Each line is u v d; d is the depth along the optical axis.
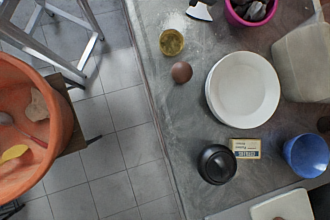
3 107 0.879
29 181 0.594
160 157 1.406
